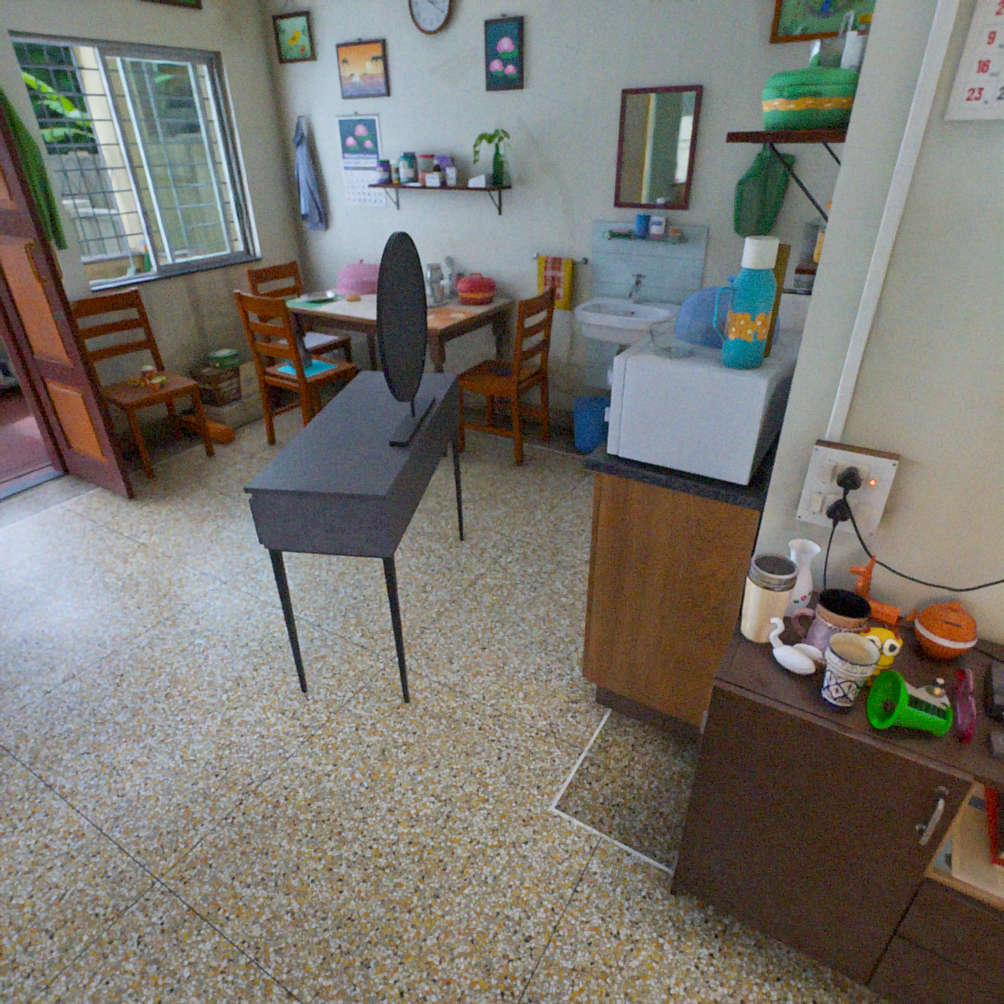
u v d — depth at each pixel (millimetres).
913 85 986
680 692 1861
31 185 3025
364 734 1988
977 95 951
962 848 1167
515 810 1756
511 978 1407
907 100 997
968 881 1118
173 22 3474
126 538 2993
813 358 1227
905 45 972
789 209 2894
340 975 1417
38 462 3720
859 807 1131
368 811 1761
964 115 967
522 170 3461
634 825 1712
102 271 5294
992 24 912
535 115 3300
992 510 1179
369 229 4161
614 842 1672
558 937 1477
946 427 1161
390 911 1532
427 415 2179
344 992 1389
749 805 1267
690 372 1461
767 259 1338
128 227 5457
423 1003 1369
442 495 3300
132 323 3577
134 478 3524
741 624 1322
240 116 3931
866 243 1104
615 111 3095
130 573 2750
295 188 4336
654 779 1833
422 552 2852
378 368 4655
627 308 3365
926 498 1229
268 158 4164
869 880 1190
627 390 1563
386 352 1793
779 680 1186
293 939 1482
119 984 1409
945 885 1132
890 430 1211
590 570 1842
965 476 1178
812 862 1245
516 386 3362
